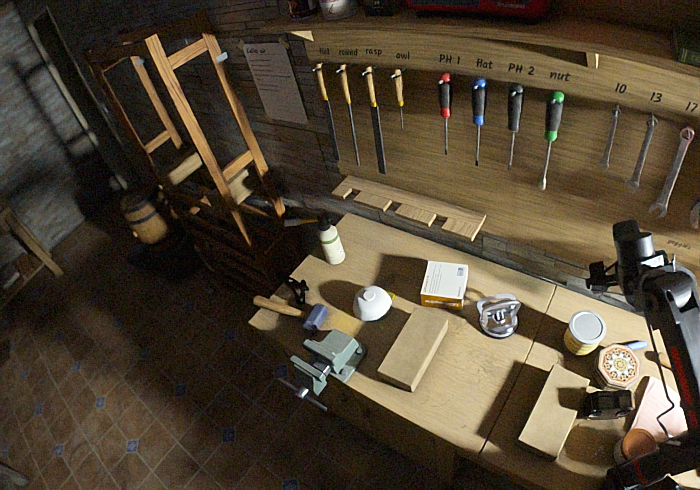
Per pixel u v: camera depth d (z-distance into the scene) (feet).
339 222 4.809
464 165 3.200
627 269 1.691
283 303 4.100
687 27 1.473
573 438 2.588
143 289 8.837
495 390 3.025
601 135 2.267
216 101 4.994
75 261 10.290
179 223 8.391
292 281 4.259
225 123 5.257
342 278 4.188
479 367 3.199
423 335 3.352
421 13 2.157
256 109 4.585
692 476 2.059
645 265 1.603
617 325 3.138
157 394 6.738
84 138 11.002
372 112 3.177
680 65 1.357
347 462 5.394
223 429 6.077
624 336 3.047
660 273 1.568
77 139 10.815
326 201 5.138
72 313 8.742
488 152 2.956
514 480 2.874
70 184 11.078
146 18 4.506
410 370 3.147
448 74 2.561
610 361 2.781
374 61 2.964
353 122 3.618
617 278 1.972
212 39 3.881
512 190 3.071
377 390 3.243
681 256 2.411
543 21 1.850
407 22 2.123
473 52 2.427
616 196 2.489
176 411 6.431
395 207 4.377
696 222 2.031
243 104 4.683
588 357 3.013
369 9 2.326
